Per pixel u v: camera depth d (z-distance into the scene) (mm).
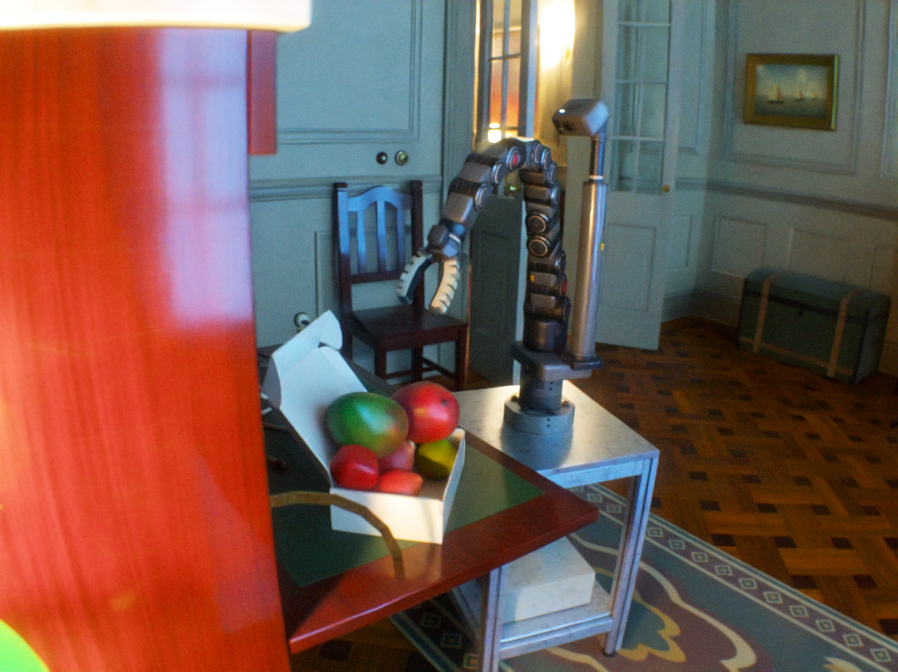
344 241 2910
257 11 429
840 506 2198
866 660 1416
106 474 471
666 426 2927
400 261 3099
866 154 3581
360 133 2905
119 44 396
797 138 3969
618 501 2282
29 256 399
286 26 454
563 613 1499
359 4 2730
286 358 837
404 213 3177
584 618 1479
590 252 1268
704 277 4814
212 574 550
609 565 1915
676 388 3396
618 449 1357
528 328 1402
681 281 4772
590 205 1242
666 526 2118
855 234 3752
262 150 482
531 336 1399
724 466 2543
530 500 913
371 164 2997
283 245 2845
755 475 2462
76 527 464
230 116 460
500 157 965
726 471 2501
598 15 3639
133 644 517
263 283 2836
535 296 1380
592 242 1261
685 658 1510
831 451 2647
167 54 419
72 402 442
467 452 1052
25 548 441
